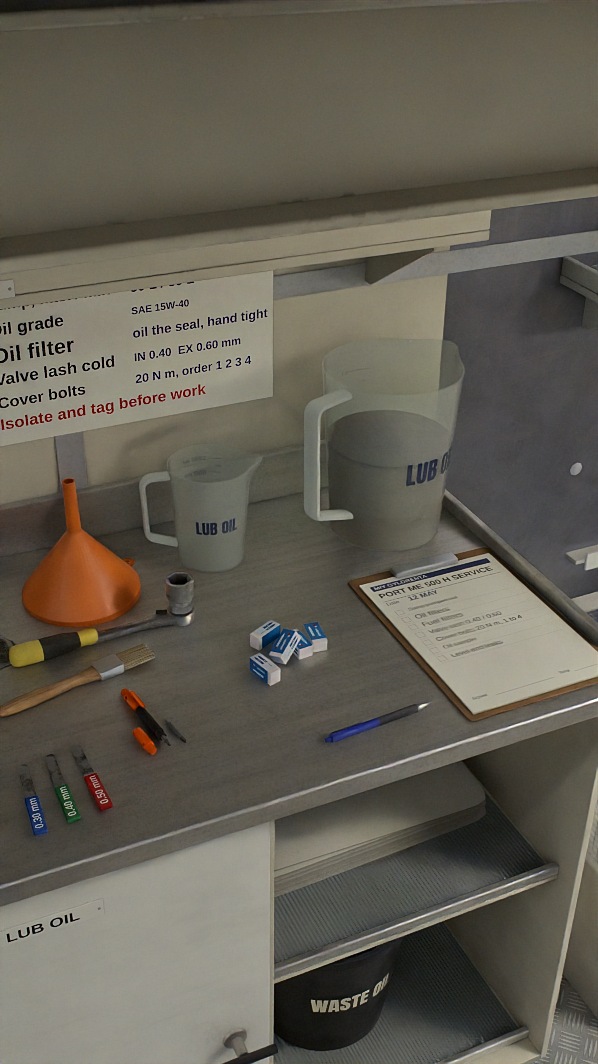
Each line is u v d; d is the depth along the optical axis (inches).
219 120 20.95
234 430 71.52
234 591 65.91
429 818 71.30
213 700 58.02
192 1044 59.81
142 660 60.16
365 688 58.95
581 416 82.78
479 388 77.81
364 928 66.68
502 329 76.28
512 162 23.86
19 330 62.77
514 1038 77.34
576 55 23.30
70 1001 54.50
